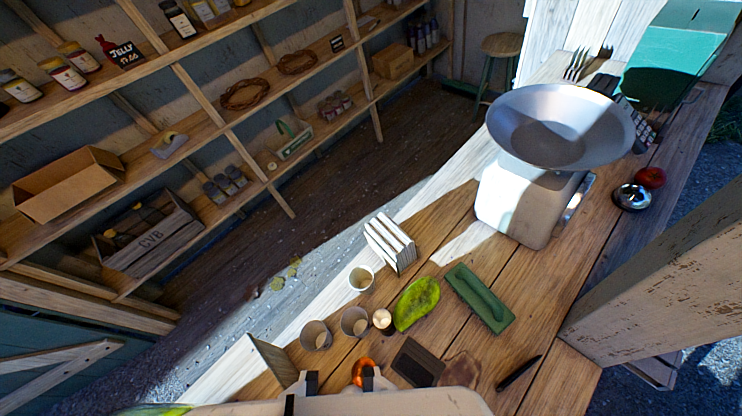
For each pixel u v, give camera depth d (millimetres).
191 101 1527
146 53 1159
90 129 1295
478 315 625
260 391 502
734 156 1814
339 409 182
